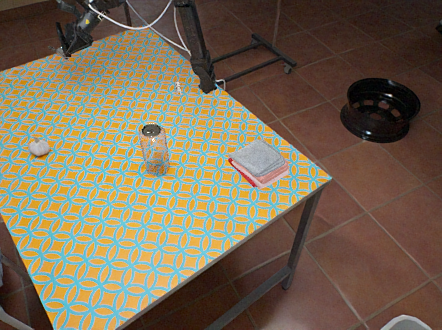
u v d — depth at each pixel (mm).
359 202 2099
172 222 1056
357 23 3399
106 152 1231
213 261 990
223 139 1278
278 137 1287
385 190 2156
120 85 1466
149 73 1521
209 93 1442
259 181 1132
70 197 1110
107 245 1007
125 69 1536
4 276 1795
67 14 3438
